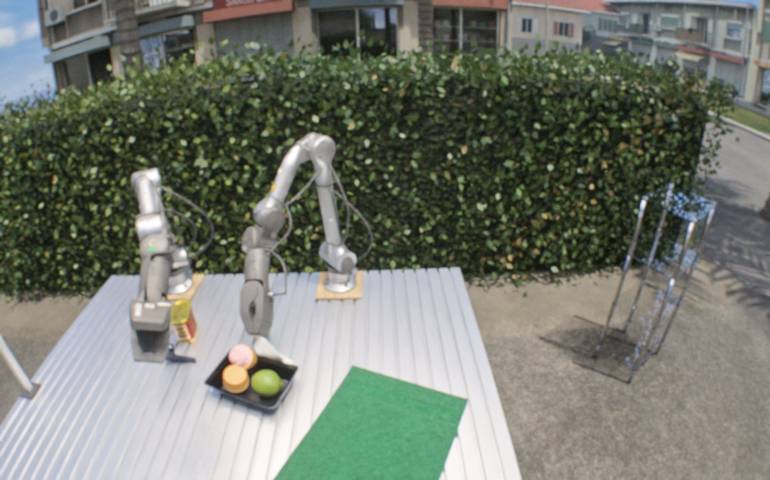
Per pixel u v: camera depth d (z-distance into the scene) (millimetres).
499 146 2416
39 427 739
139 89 1978
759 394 1641
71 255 2624
